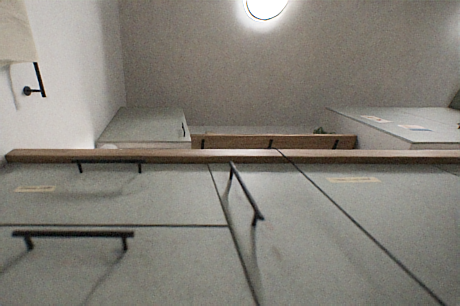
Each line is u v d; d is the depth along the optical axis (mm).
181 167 495
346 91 2078
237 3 1751
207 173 472
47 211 364
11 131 540
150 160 516
